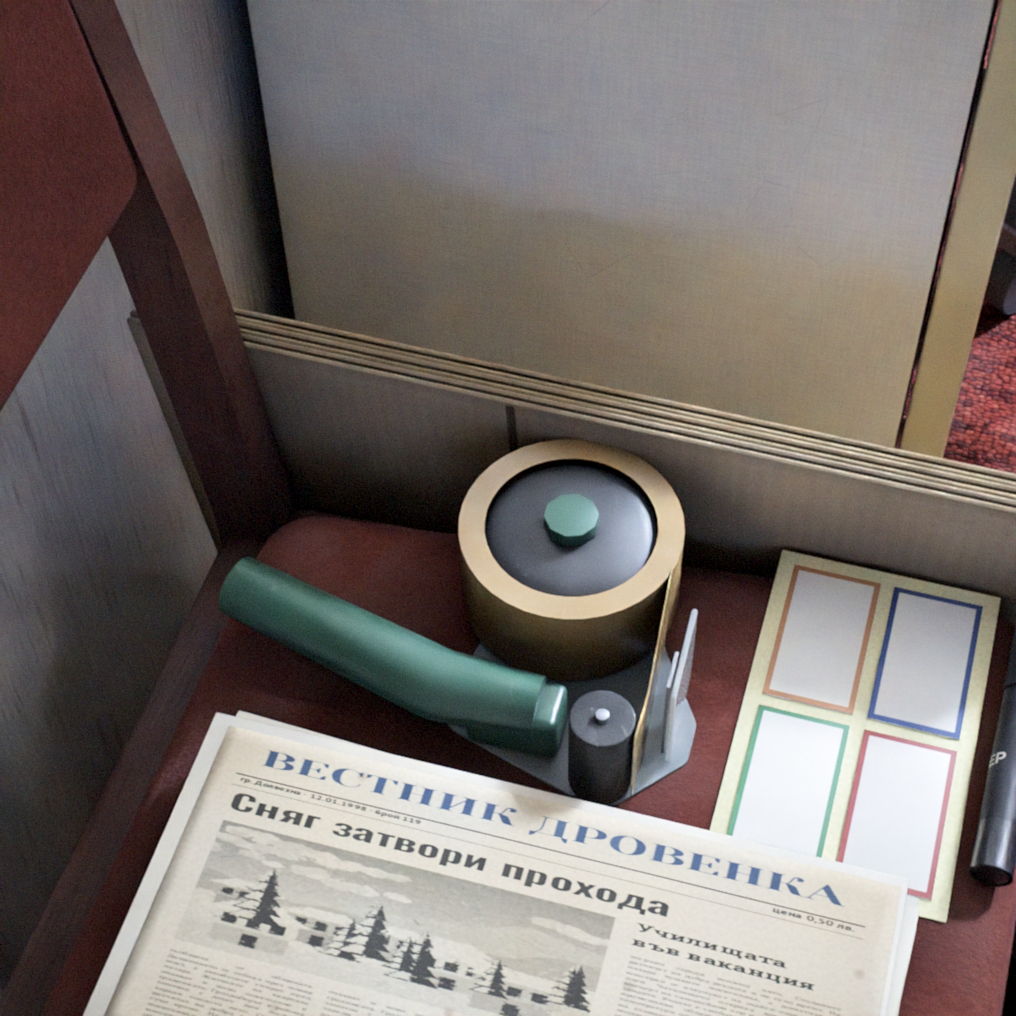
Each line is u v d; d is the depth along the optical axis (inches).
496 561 32.33
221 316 33.10
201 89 39.80
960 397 61.22
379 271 44.19
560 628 31.65
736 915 29.06
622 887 29.37
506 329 44.45
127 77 29.22
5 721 37.31
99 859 32.88
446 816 30.17
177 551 44.40
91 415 38.05
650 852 29.73
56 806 40.75
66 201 27.66
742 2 35.48
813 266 40.08
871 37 35.24
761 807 31.43
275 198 45.55
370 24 38.52
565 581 31.88
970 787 31.69
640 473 33.27
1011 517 31.93
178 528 44.13
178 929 29.06
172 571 44.37
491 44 38.00
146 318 32.87
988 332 62.94
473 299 43.99
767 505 33.81
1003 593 34.08
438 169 41.10
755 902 29.18
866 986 28.32
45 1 26.55
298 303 45.93
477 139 40.09
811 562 34.52
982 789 31.66
